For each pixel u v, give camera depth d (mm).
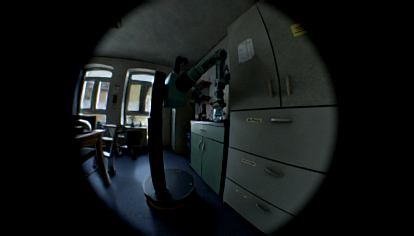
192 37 1433
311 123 266
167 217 520
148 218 460
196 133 1257
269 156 435
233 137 689
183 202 588
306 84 277
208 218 558
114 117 1709
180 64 862
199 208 672
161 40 1424
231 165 683
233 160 670
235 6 748
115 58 1565
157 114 632
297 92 319
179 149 2159
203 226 476
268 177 417
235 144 667
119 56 1574
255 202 446
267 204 375
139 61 1973
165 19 954
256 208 427
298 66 296
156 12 793
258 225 370
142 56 1828
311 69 245
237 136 655
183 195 605
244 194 535
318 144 231
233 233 400
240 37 601
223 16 945
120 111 1799
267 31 432
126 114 2051
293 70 322
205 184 1074
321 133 225
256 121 527
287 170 335
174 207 525
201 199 799
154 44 1501
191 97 2134
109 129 1189
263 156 467
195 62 2363
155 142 609
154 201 489
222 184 792
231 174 672
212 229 449
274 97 428
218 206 701
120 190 650
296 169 298
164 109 2486
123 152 1657
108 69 1626
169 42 1518
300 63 285
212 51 1768
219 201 771
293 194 275
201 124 1141
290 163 330
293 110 341
